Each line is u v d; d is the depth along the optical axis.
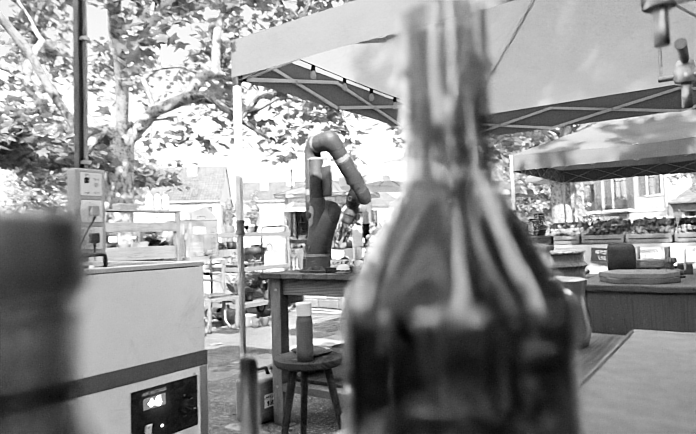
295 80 3.662
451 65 4.426
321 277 2.766
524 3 4.082
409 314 6.191
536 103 5.170
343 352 2.858
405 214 6.814
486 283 1.286
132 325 1.544
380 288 2.729
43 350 1.345
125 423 1.511
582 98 4.983
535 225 4.908
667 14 0.492
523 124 5.307
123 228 5.397
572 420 0.492
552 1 4.037
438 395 0.656
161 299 1.626
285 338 2.979
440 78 4.600
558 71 4.620
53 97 9.036
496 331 1.270
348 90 4.192
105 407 1.467
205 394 1.737
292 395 2.362
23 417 1.300
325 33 2.858
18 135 7.890
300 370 2.310
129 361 1.531
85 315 1.435
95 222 2.188
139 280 1.570
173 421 1.635
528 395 0.606
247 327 6.309
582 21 4.092
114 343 1.497
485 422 0.569
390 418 0.600
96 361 1.453
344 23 2.792
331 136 3.061
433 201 6.624
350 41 2.760
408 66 4.199
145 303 1.582
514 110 5.352
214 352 4.941
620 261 1.435
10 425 1.276
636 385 0.598
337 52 3.725
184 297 1.693
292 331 5.936
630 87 4.703
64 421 1.377
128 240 9.670
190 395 1.690
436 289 6.026
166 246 5.824
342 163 3.114
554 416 0.517
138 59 6.520
